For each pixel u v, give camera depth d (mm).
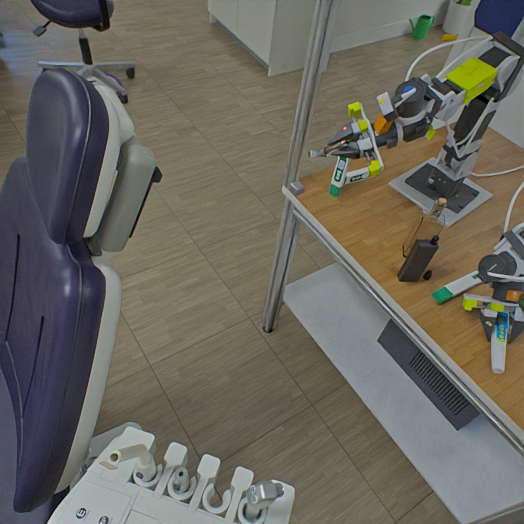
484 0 2123
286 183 1285
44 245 651
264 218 2314
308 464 1578
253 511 561
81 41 2651
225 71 3170
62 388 597
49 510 887
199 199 2349
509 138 1555
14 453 948
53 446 629
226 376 1746
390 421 1458
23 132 2517
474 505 1335
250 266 2103
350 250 1162
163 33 3395
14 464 935
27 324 764
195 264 2075
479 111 1114
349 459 1604
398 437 1429
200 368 1755
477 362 993
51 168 591
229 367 1770
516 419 921
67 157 493
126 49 3192
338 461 1595
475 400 998
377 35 3669
